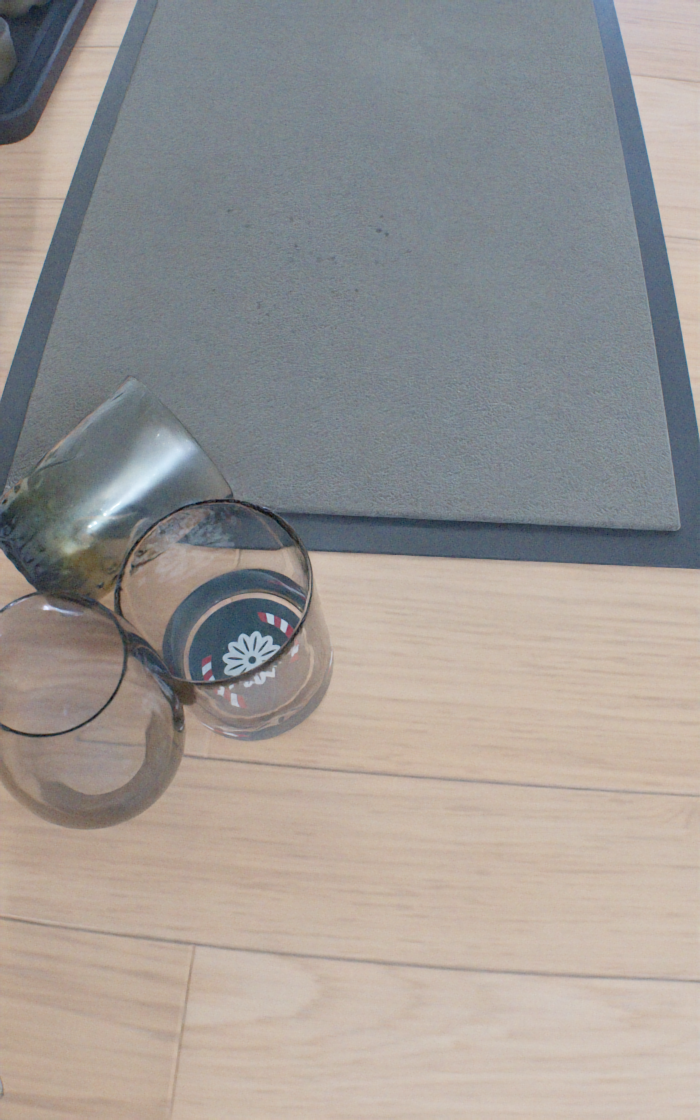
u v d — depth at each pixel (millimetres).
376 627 511
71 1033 411
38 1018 414
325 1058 407
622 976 424
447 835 457
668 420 574
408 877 447
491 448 556
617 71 750
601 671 498
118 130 701
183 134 697
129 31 779
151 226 647
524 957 429
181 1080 402
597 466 550
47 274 634
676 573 526
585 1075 402
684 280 636
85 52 770
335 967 427
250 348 593
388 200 659
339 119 704
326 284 619
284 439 559
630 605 517
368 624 512
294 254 633
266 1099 398
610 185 669
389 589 522
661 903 440
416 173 673
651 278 632
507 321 604
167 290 617
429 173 673
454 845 455
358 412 568
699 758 475
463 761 475
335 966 427
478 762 475
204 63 743
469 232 643
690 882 444
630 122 716
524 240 640
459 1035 412
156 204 658
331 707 489
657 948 429
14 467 550
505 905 441
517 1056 407
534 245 638
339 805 465
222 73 735
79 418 567
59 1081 400
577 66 743
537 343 595
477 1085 401
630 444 558
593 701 490
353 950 431
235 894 443
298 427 563
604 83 732
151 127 702
